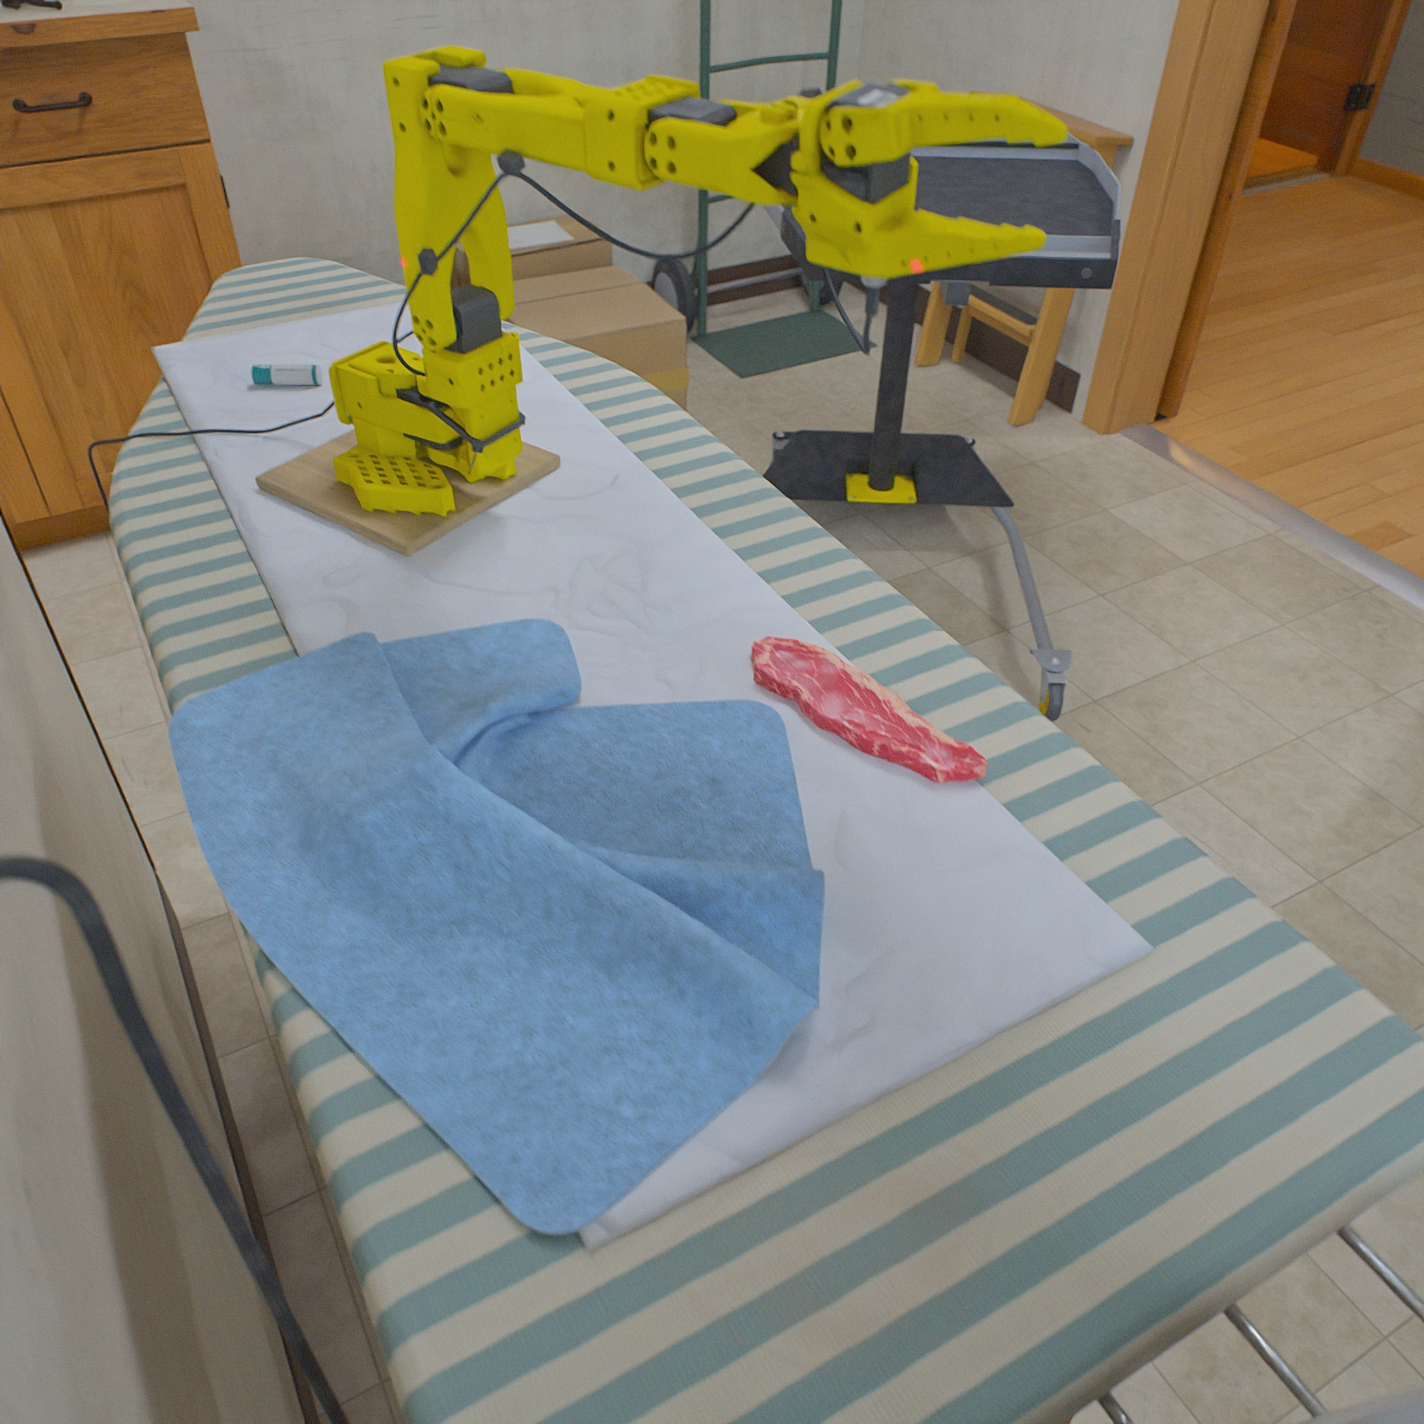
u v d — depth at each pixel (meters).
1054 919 0.508
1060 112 2.539
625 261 3.088
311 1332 1.219
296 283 1.053
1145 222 2.438
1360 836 1.771
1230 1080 0.453
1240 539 2.397
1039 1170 0.424
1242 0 2.194
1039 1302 0.389
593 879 0.482
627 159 0.523
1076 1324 0.384
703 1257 0.399
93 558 2.300
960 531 2.409
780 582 0.705
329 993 0.476
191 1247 0.785
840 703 0.599
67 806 0.945
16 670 0.929
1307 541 2.394
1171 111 2.304
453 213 0.625
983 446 2.685
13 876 0.274
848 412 2.806
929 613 2.191
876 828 0.547
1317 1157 0.429
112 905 1.007
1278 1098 0.447
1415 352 3.103
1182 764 1.887
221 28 2.367
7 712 0.810
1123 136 2.401
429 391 0.688
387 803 0.507
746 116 0.503
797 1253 0.401
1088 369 2.723
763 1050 0.448
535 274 2.753
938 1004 0.474
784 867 0.525
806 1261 0.399
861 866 0.529
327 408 0.808
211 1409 0.657
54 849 0.803
